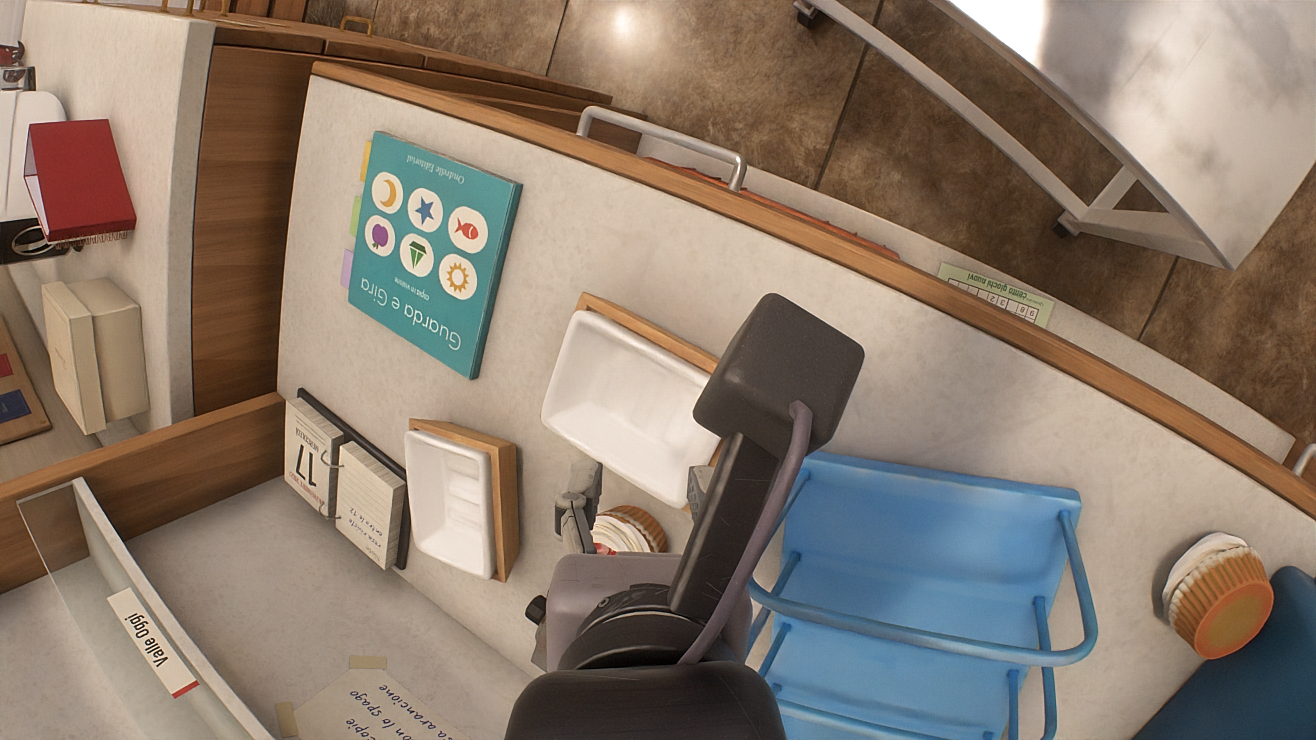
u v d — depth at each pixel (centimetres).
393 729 46.4
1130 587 29.1
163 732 37.3
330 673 49.1
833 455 36.5
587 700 10.6
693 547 12.5
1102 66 30.5
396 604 58.9
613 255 41.5
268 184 58.4
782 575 35.4
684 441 39.5
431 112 46.4
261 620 51.1
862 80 98.6
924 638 21.3
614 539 41.5
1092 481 29.6
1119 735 30.3
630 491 45.2
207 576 52.8
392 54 66.2
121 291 59.8
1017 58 33.7
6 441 56.0
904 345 33.6
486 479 45.7
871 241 92.7
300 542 61.6
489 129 44.4
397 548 60.1
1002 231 93.2
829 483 35.8
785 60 104.1
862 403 35.6
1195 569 24.2
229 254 57.8
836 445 36.9
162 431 54.0
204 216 53.4
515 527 50.5
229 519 60.4
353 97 50.4
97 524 41.8
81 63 59.3
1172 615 25.0
